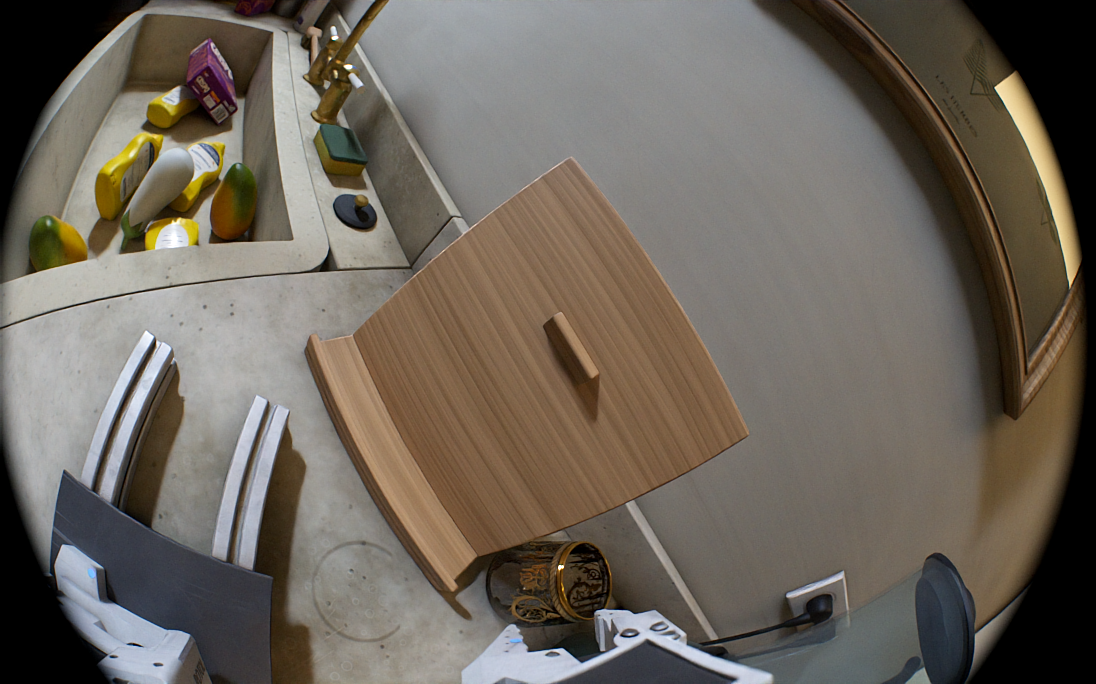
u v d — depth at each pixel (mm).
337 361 247
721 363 265
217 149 321
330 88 347
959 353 127
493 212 228
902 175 138
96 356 72
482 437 237
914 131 113
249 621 81
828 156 178
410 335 251
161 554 60
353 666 123
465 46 325
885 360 181
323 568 159
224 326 182
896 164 139
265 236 329
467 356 237
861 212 174
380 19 399
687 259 265
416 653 161
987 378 99
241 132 422
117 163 119
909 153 126
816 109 170
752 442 259
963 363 123
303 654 105
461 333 238
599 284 210
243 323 198
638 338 204
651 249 279
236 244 214
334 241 319
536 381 224
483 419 236
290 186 294
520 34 287
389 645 153
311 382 230
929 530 138
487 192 350
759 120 203
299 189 304
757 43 176
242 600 86
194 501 110
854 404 203
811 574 229
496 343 231
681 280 271
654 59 231
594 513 216
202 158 290
